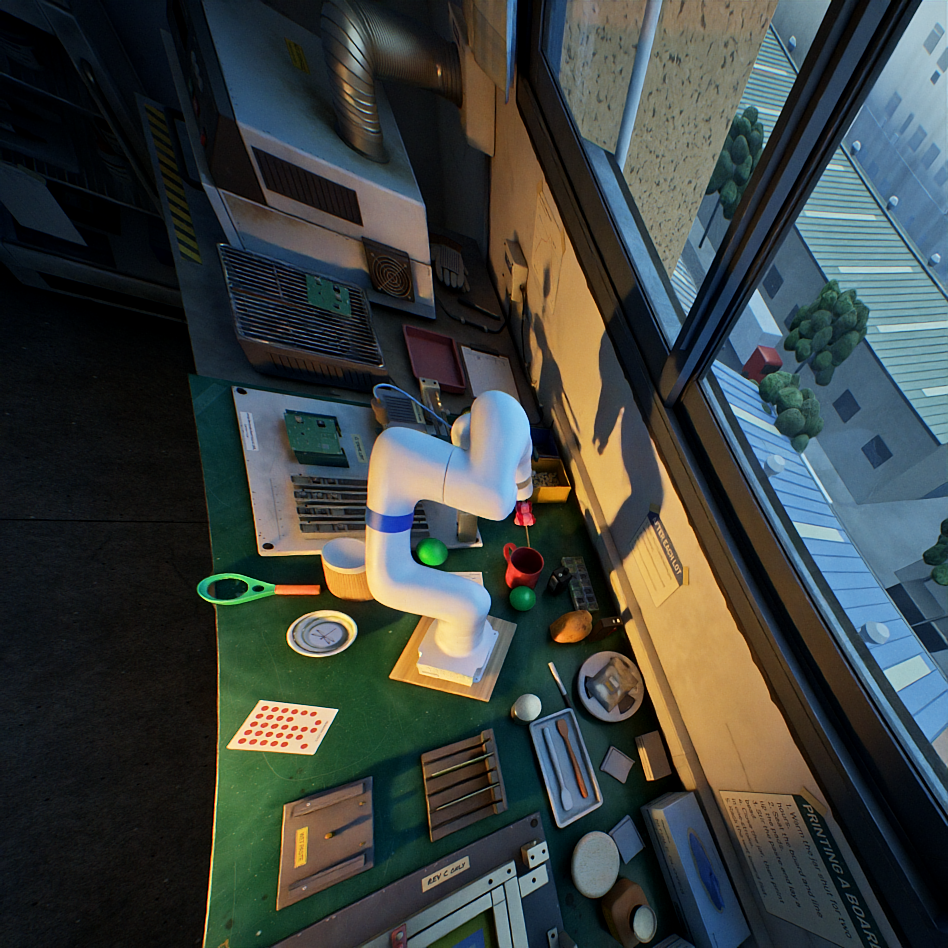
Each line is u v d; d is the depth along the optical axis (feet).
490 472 1.637
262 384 3.219
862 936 1.934
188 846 3.725
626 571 3.270
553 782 2.639
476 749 2.492
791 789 2.111
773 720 2.124
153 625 4.245
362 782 2.264
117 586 4.290
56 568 4.213
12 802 3.567
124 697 3.972
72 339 5.148
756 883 2.498
